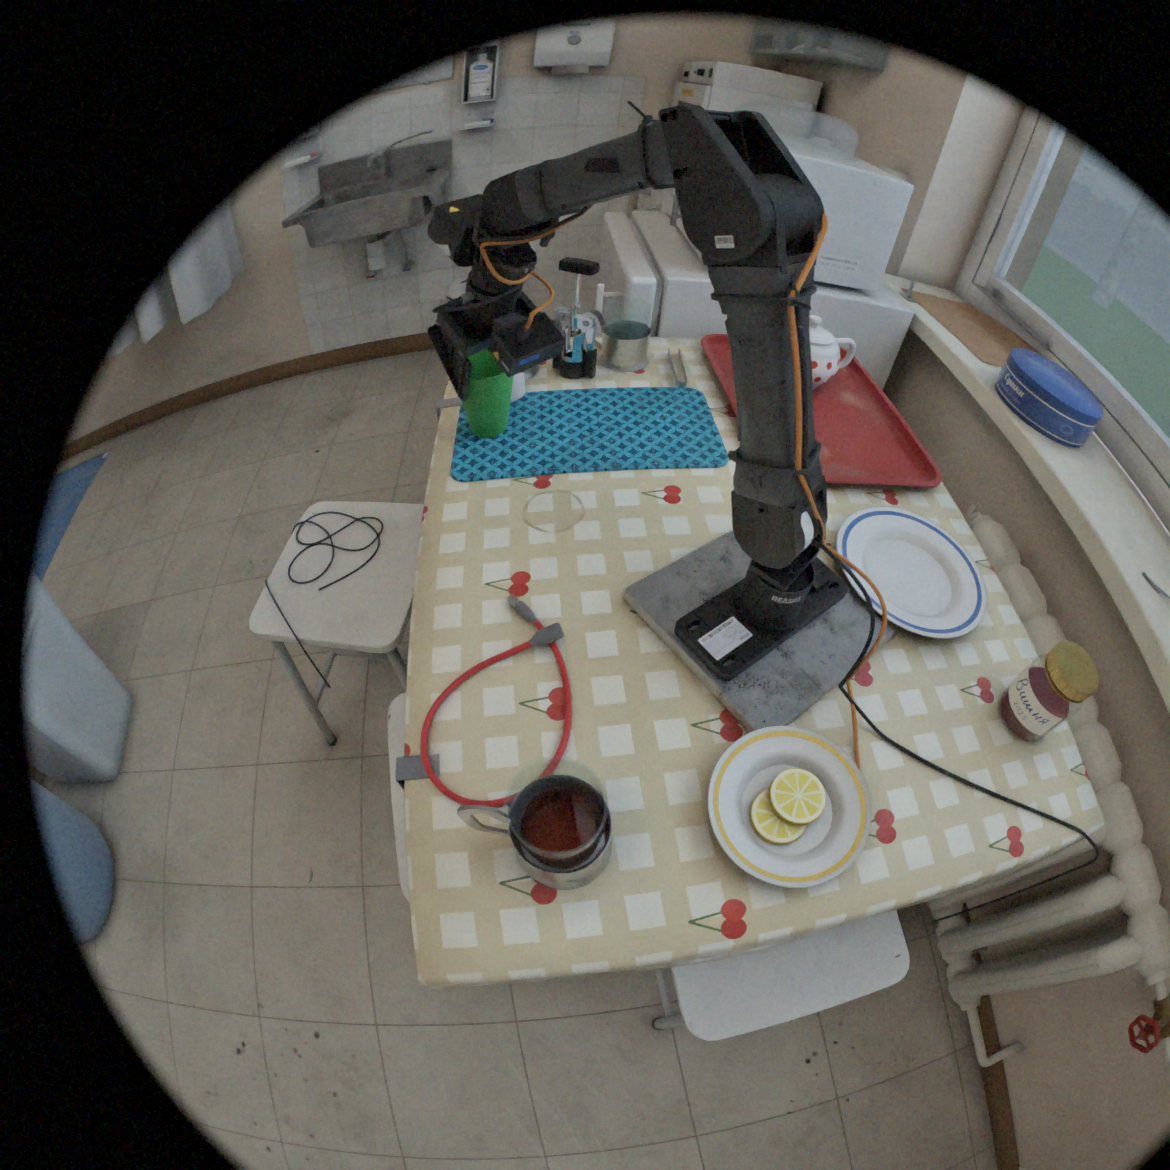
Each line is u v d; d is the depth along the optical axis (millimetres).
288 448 1673
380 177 1267
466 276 1725
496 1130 847
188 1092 681
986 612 664
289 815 1090
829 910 461
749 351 366
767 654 563
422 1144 795
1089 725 678
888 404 845
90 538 1353
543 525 627
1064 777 560
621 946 425
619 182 310
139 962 800
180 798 1036
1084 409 707
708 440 738
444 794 460
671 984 1062
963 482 1037
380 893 1054
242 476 1583
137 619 1241
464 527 612
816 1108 950
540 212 362
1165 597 618
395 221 1259
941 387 1036
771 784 494
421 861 432
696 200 280
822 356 777
